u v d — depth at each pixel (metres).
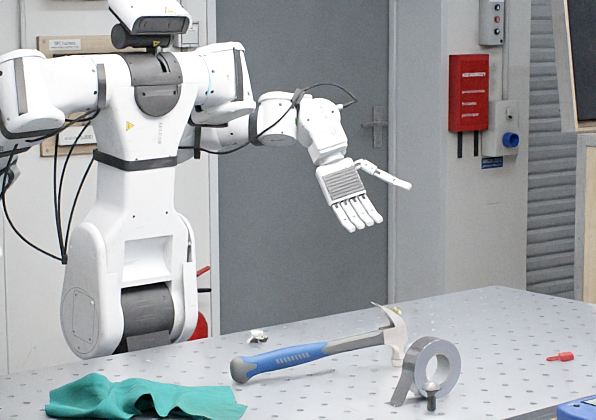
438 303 3.011
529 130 5.483
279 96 2.917
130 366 2.492
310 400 2.269
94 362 2.522
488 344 2.641
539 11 5.445
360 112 5.085
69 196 4.104
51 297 4.103
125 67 2.538
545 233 5.604
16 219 4.007
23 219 4.020
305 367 2.479
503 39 5.095
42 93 2.458
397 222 5.199
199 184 4.381
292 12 4.847
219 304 4.469
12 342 4.041
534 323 2.815
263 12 4.772
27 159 4.008
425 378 2.254
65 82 2.475
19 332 4.051
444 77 4.965
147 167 2.600
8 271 4.009
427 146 5.038
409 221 5.148
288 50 4.854
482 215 5.168
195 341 2.678
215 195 4.414
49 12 4.000
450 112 4.995
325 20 4.940
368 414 2.189
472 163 5.107
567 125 3.915
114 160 2.594
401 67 5.105
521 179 5.275
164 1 2.568
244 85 2.754
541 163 5.547
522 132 5.251
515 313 2.908
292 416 2.180
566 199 5.666
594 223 3.875
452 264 5.100
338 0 4.966
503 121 5.074
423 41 5.004
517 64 5.195
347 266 5.126
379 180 5.177
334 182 2.901
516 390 2.322
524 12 5.188
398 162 5.165
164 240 2.693
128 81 2.535
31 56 2.478
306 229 4.989
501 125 5.070
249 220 4.830
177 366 2.491
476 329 2.765
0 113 2.460
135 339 2.657
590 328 2.768
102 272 2.581
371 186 5.156
